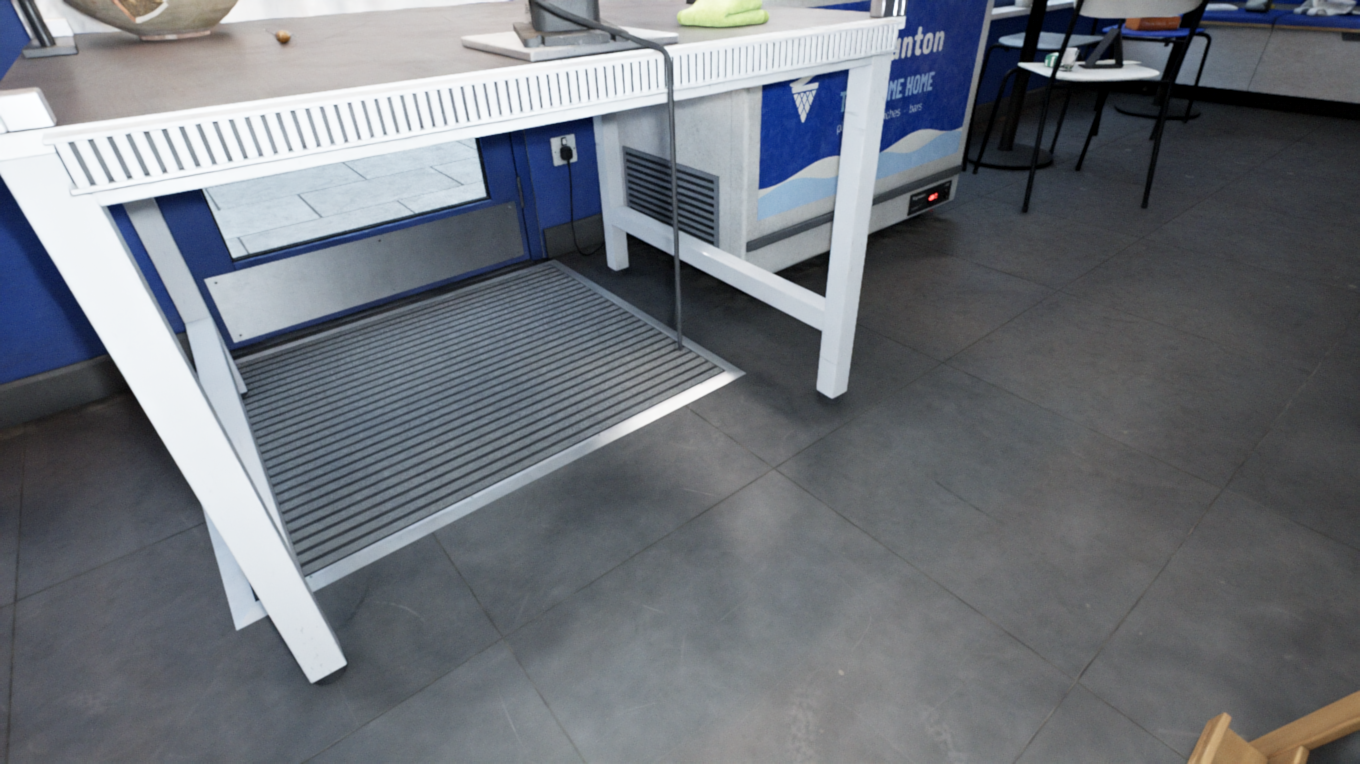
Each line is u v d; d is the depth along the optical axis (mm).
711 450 1377
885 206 2154
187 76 740
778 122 1686
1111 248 2185
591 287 2032
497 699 935
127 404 1578
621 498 1266
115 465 1389
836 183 1941
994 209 2519
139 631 1045
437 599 1081
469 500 1265
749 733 886
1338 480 1254
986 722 889
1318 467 1285
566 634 1020
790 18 1086
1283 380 1532
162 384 667
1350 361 1590
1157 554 1119
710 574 1109
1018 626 1010
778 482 1291
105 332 620
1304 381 1526
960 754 856
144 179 558
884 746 867
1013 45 3086
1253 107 3782
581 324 1836
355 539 1191
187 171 573
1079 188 2694
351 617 1057
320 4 1404
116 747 893
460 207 1995
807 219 1926
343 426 1472
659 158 1941
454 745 883
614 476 1319
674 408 1503
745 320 1841
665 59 778
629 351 1708
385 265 1921
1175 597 1046
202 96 632
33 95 519
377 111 647
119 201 585
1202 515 1189
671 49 838
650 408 1498
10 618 1073
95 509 1280
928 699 918
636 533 1190
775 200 1803
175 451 701
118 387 1616
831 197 1954
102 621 1063
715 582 1095
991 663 961
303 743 891
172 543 1200
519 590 1092
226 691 956
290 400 1563
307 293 1818
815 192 1897
